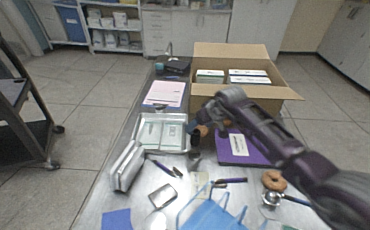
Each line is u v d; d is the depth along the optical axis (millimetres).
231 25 3455
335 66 3571
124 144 938
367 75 3005
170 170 814
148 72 3515
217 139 952
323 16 3811
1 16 3493
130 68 3615
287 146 426
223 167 847
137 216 684
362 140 2305
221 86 983
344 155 2124
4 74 2501
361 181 355
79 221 671
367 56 3061
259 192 763
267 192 718
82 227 658
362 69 3087
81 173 1872
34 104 2691
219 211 685
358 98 2962
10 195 1725
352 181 356
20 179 1830
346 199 336
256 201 735
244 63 1297
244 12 3324
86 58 3892
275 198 699
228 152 890
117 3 3472
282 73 3575
